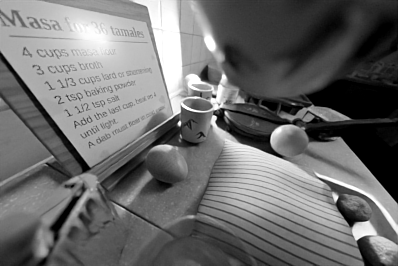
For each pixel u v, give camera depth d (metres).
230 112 0.407
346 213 0.215
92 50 0.187
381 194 0.279
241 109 0.423
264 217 0.173
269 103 0.635
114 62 0.214
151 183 0.225
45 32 0.148
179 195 0.216
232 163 0.266
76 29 0.170
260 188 0.203
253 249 0.159
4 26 0.125
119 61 0.221
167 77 0.480
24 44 0.136
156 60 0.290
